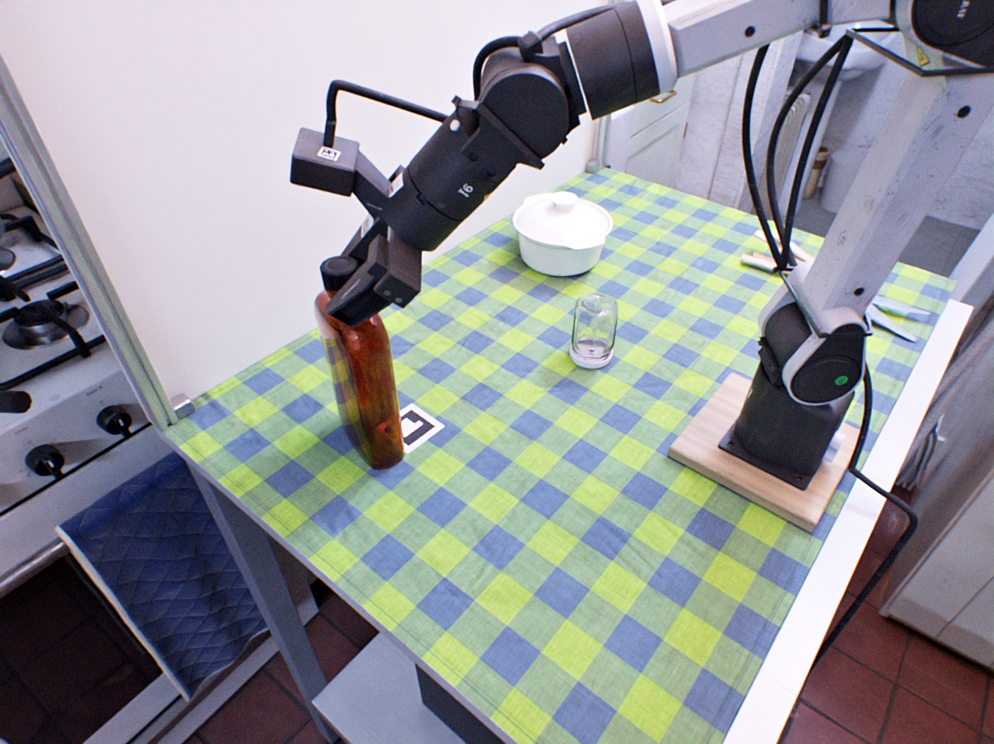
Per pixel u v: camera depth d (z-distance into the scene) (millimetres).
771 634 519
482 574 555
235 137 618
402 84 750
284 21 608
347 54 676
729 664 500
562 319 830
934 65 405
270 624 953
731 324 828
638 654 505
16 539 782
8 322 871
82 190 534
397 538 580
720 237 994
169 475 844
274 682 1361
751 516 604
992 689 1373
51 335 846
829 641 759
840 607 1507
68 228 524
